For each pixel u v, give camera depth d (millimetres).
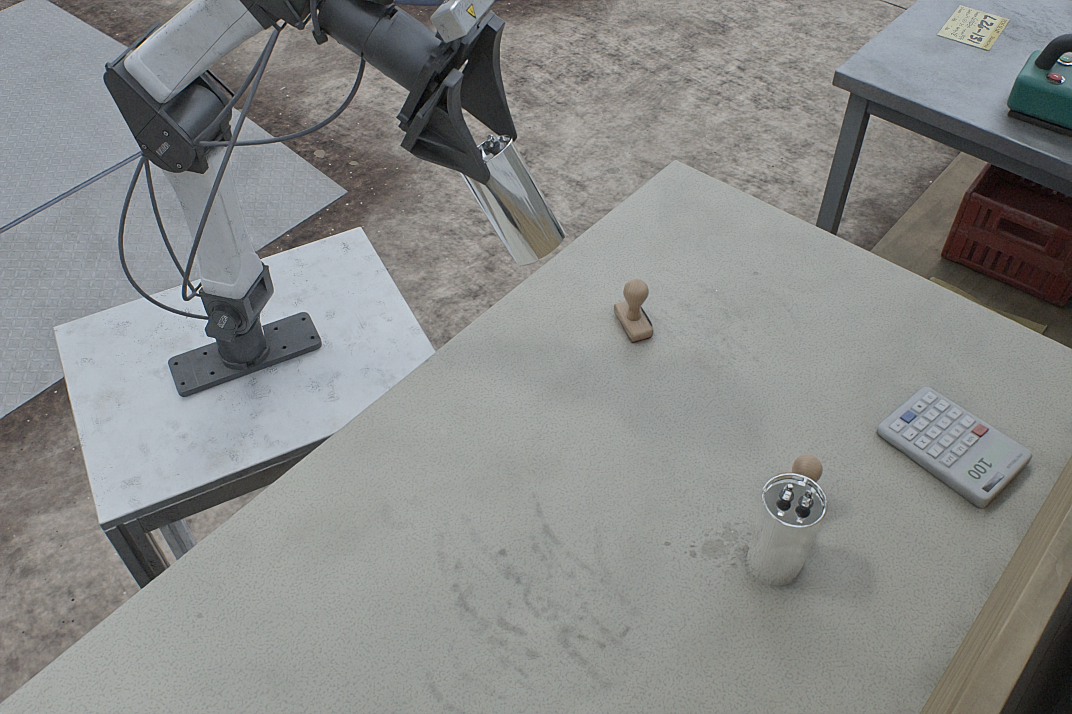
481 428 1134
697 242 1351
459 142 878
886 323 1242
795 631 957
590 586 994
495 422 1140
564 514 1053
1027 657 581
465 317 2517
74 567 2030
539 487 1077
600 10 3591
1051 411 1141
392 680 928
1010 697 1099
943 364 1193
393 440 1124
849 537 1029
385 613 976
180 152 997
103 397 1267
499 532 1039
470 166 897
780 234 1361
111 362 1308
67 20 3442
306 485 1082
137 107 968
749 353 1209
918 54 1869
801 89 3221
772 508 927
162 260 2644
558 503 1063
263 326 1337
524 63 3346
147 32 981
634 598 984
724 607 976
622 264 1322
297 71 3331
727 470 1090
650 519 1047
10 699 917
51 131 2973
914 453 1086
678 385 1175
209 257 1144
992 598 893
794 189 2861
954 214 2438
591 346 1220
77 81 3165
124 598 1980
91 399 1265
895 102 1788
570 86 3245
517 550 1023
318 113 3156
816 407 1150
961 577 995
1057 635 1037
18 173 2830
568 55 3379
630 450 1110
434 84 857
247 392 1270
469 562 1014
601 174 2918
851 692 914
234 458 1198
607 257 1332
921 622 962
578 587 993
